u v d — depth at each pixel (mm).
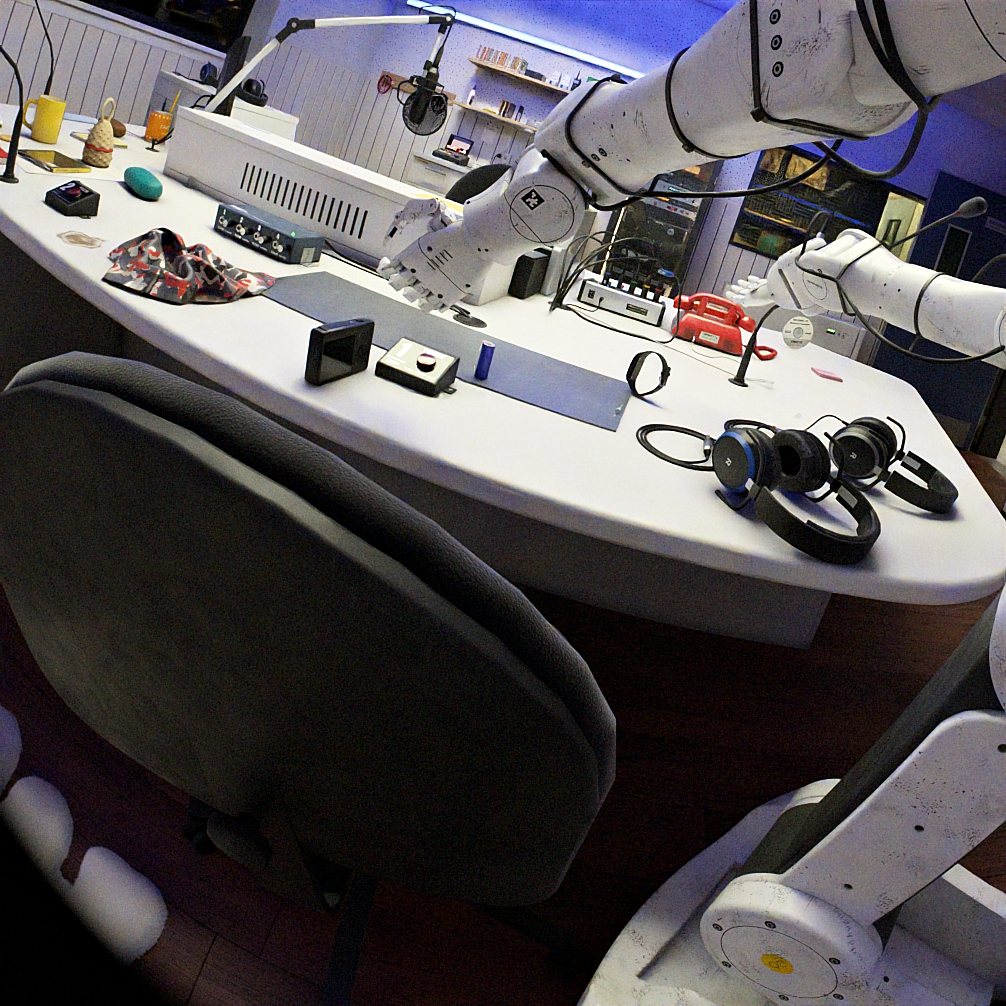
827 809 377
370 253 1006
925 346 4619
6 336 548
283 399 453
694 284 4466
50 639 117
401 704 186
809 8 276
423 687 188
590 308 1472
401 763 191
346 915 297
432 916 413
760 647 1448
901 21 249
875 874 307
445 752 195
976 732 305
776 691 1281
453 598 206
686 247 3900
